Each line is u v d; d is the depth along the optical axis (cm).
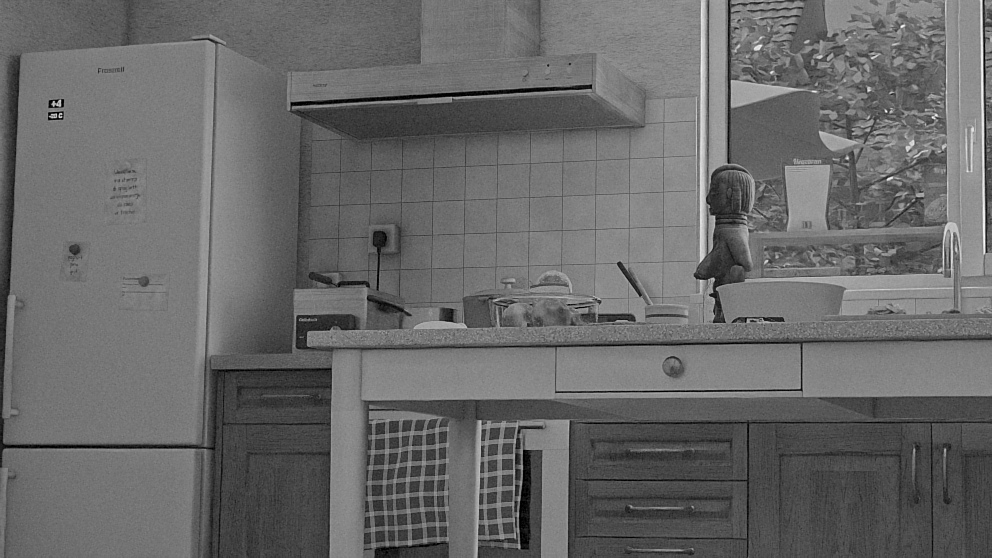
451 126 608.6
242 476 569.0
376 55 635.4
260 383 570.6
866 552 511.1
